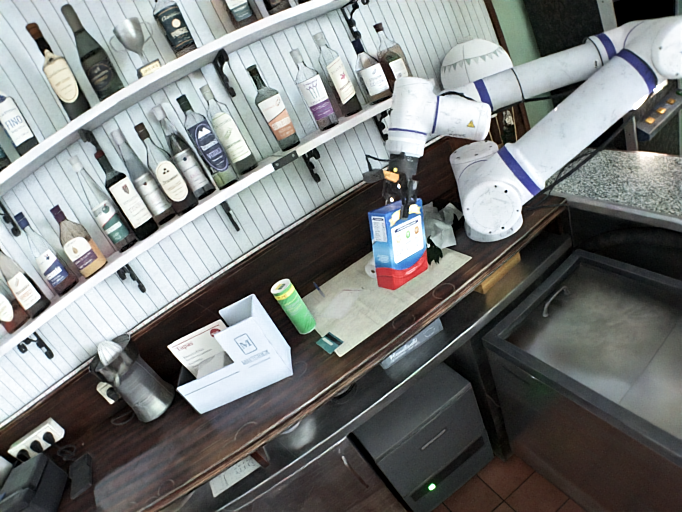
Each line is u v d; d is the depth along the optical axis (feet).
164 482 2.880
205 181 3.768
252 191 4.278
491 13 4.920
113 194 3.250
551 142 2.761
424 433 4.088
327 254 4.835
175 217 3.663
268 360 3.357
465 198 3.131
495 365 3.801
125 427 3.813
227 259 4.367
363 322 3.678
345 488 3.623
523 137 2.970
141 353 4.130
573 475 3.459
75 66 3.073
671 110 4.868
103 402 4.051
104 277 3.337
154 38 3.342
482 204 3.091
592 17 4.272
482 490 4.807
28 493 2.796
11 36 2.725
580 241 4.436
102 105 2.844
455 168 3.689
